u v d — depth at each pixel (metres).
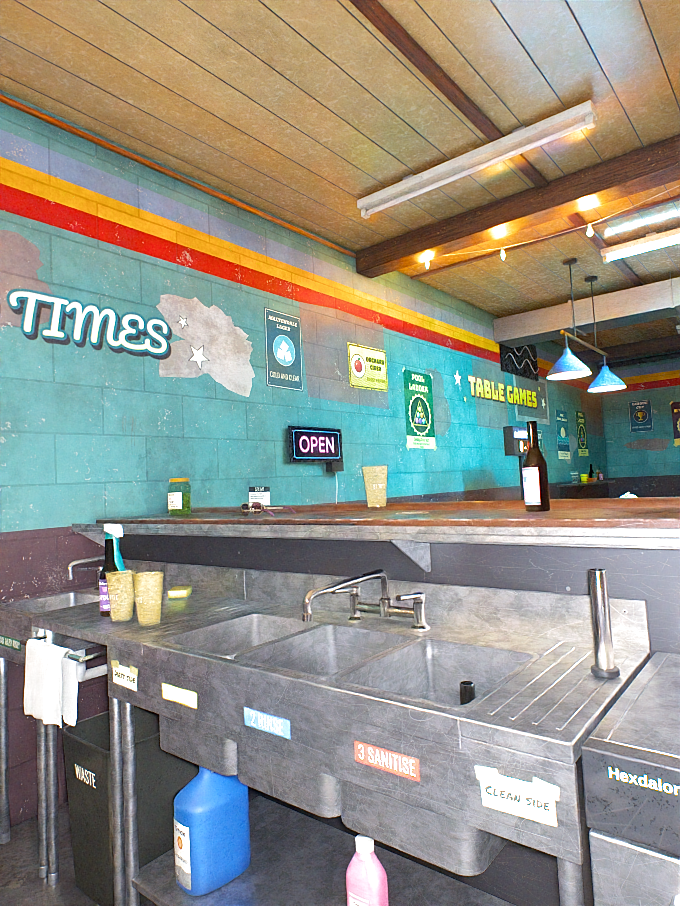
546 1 1.964
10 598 2.140
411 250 3.721
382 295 4.232
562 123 2.540
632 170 2.912
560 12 2.014
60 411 2.337
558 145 2.833
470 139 2.745
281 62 2.185
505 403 5.817
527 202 3.248
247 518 1.850
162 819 1.713
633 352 7.337
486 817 0.864
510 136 2.671
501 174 3.079
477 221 3.436
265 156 2.800
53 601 2.178
